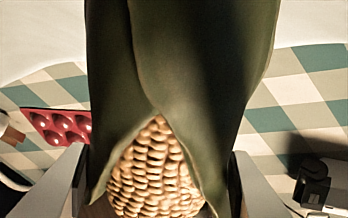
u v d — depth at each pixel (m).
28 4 0.333
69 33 0.345
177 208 0.226
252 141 0.395
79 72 0.378
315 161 0.386
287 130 0.375
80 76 0.381
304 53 0.312
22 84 0.407
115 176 0.221
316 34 0.296
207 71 0.187
